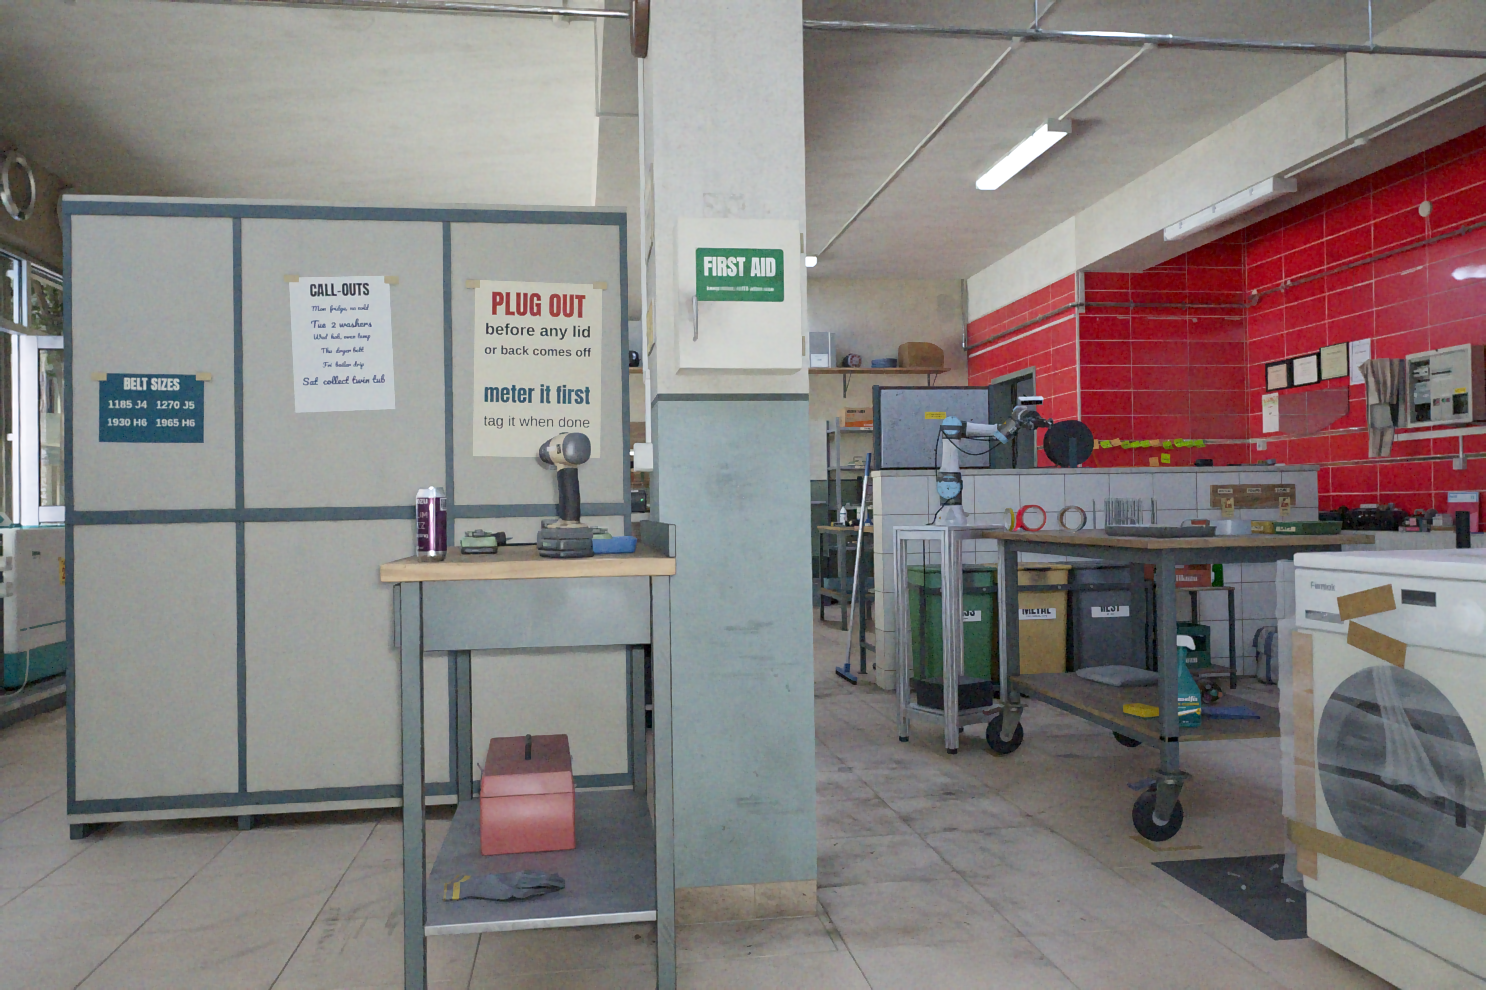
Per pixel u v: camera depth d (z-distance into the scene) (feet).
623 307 11.873
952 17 17.580
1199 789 12.265
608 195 21.970
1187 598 19.999
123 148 23.168
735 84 8.698
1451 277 23.366
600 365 11.823
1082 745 14.579
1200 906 8.738
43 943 8.367
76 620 11.053
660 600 6.682
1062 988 7.305
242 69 19.168
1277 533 11.099
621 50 15.038
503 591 6.624
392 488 11.510
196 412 11.232
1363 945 7.359
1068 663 18.829
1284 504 20.165
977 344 36.634
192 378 11.232
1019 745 14.178
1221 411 30.350
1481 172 22.553
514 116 21.668
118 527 11.123
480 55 18.744
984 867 9.757
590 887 7.095
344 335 11.451
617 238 11.886
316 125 21.988
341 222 11.480
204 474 11.248
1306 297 28.024
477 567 6.467
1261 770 13.078
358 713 11.426
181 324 11.240
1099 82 20.409
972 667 18.138
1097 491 19.784
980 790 12.381
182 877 9.846
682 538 8.581
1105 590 18.450
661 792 6.664
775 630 8.674
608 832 8.297
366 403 11.472
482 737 11.600
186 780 11.177
